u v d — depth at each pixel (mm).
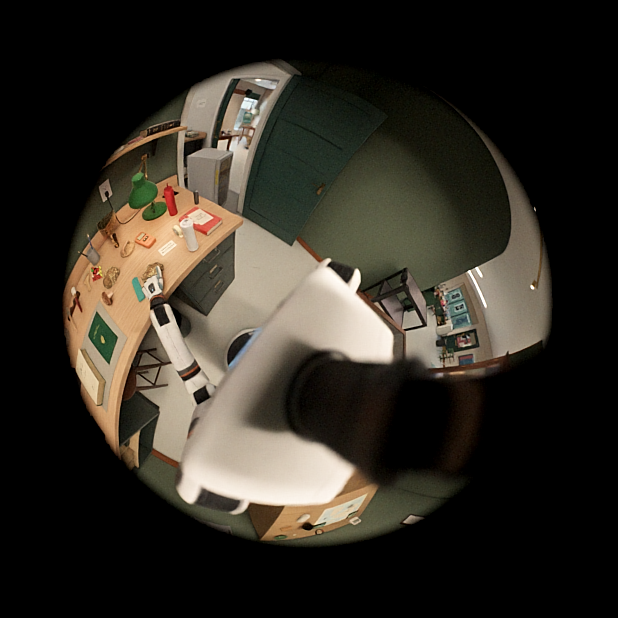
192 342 1001
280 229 1809
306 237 2007
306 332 118
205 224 528
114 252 236
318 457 77
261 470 55
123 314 250
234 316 1292
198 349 1011
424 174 696
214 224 554
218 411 66
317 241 1950
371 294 2507
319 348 118
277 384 90
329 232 1743
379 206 1190
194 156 688
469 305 4658
